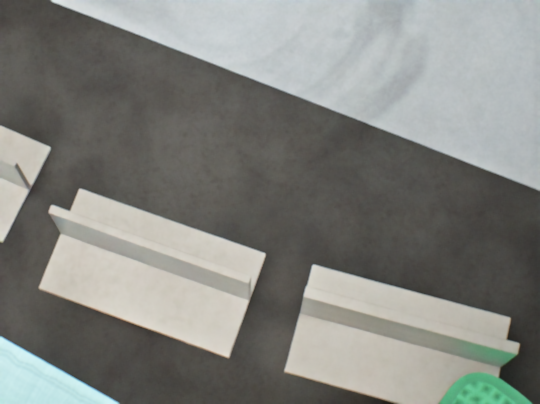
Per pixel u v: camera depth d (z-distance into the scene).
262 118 0.782
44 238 0.759
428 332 0.681
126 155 0.776
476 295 0.740
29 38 0.806
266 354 0.731
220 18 1.766
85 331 0.738
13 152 0.775
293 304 0.741
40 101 0.790
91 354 0.733
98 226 0.704
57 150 0.778
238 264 0.745
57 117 0.786
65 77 0.795
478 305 0.738
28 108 0.789
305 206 0.762
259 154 0.774
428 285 0.743
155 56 0.799
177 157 0.775
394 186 0.765
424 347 0.723
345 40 1.750
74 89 0.792
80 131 0.782
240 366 0.729
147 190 0.768
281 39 1.753
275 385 0.724
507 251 0.749
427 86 1.723
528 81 1.722
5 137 0.779
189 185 0.768
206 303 0.737
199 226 0.759
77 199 0.762
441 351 0.721
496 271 0.744
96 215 0.758
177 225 0.755
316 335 0.727
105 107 0.788
